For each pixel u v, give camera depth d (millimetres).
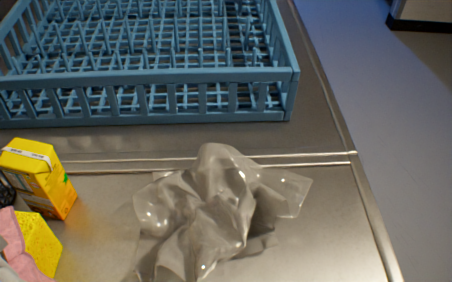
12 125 530
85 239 418
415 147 1770
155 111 542
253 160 504
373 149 1751
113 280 386
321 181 491
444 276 1303
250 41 707
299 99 606
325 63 2233
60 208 420
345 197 474
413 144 1784
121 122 544
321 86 629
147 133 541
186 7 787
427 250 1380
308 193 477
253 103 574
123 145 523
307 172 501
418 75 2201
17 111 545
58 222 431
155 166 491
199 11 753
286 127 559
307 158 510
